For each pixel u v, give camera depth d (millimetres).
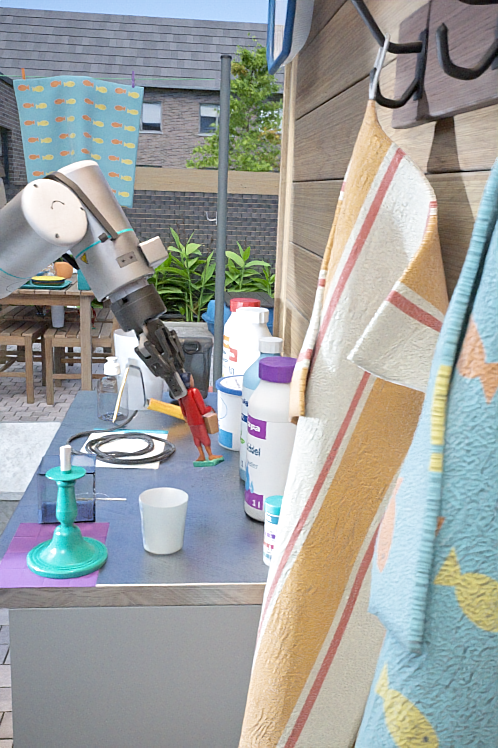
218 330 3733
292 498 718
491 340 329
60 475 926
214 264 7760
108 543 1013
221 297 3695
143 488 1202
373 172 653
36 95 3409
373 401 695
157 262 1113
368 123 655
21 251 1026
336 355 681
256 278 7649
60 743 956
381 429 702
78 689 939
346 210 667
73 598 908
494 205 350
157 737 966
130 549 999
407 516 369
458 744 358
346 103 1064
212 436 1468
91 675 936
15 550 985
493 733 363
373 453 710
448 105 596
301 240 1452
